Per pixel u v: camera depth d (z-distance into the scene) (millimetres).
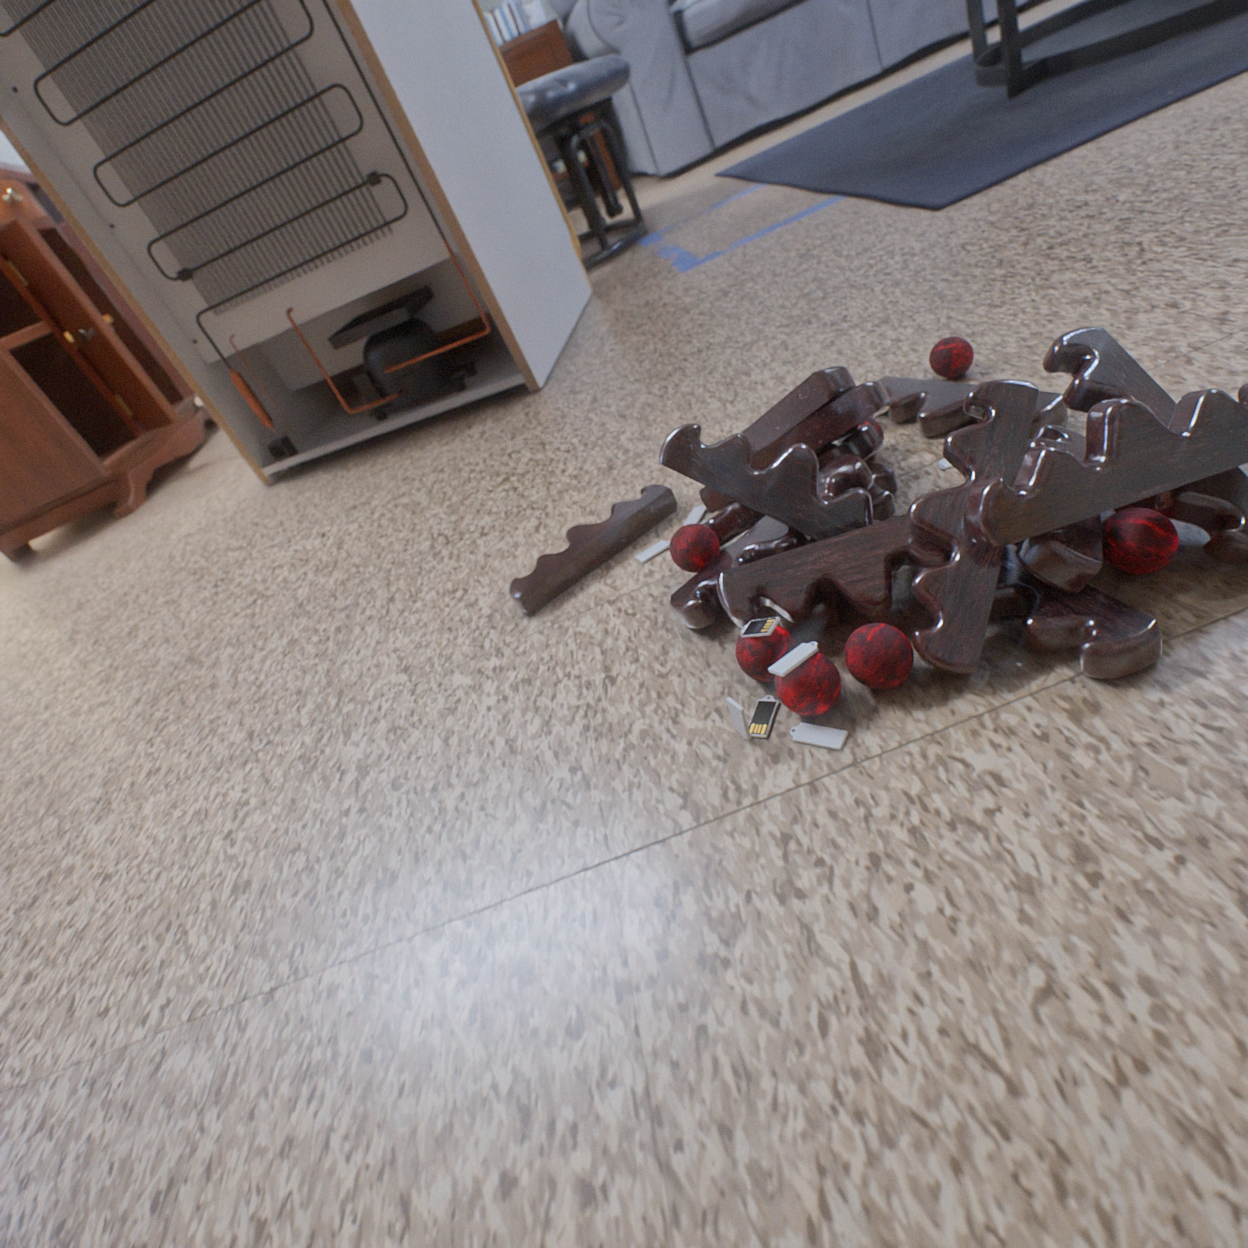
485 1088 318
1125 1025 250
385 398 1181
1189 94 1013
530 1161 288
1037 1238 218
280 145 1000
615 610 571
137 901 514
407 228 1039
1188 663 348
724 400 810
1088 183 903
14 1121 401
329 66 937
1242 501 372
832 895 327
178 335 1175
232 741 639
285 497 1189
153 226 1092
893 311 824
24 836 647
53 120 1025
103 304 1771
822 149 1752
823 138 1868
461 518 835
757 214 1490
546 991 343
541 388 1113
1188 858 283
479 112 1157
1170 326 582
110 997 449
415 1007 363
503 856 418
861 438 550
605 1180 274
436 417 1215
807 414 537
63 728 802
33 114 1025
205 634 858
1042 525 364
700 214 1728
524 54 2480
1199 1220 206
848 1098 265
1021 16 2262
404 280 1229
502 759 485
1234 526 365
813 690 393
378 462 1140
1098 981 263
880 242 1038
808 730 403
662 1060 299
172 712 729
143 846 564
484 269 1021
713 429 762
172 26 937
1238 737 312
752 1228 246
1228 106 926
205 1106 364
